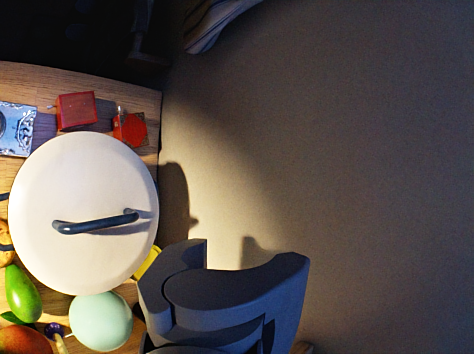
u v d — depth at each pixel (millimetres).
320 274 295
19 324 276
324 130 293
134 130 435
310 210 306
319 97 296
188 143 458
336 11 271
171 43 511
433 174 212
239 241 379
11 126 264
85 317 310
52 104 339
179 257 158
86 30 796
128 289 468
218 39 412
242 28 376
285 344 151
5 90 265
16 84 279
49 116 337
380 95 247
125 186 293
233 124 387
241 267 377
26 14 747
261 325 117
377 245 251
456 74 185
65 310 358
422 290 213
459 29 170
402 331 222
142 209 314
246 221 371
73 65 1028
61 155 230
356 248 267
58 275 226
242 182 376
